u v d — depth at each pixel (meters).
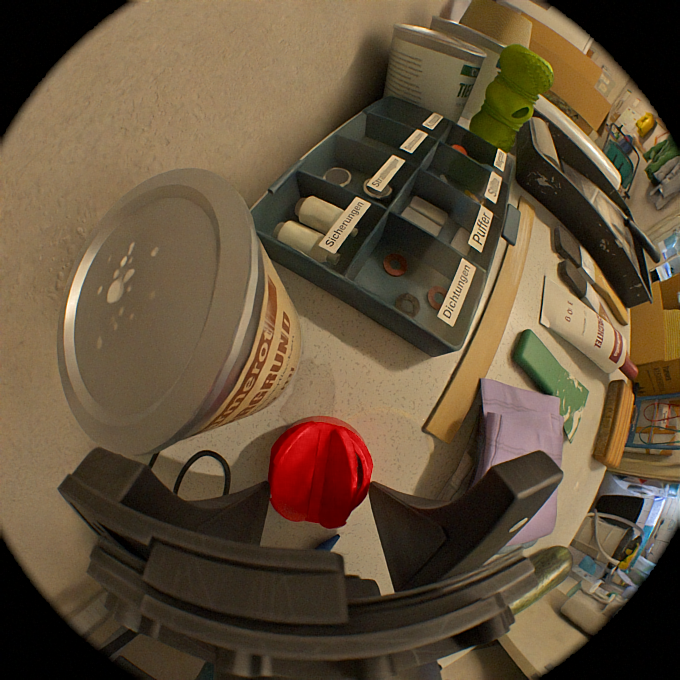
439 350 0.135
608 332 0.128
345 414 0.150
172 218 0.062
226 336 0.051
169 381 0.052
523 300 0.167
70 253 0.064
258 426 0.148
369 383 0.154
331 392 0.153
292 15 0.056
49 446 0.068
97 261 0.060
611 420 0.129
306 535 0.133
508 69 0.083
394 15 0.094
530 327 0.163
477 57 0.091
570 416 0.141
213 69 0.066
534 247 0.179
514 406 0.142
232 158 0.139
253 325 0.063
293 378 0.152
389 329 0.157
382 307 0.130
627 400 0.123
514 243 0.132
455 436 0.148
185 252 0.059
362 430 0.149
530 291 0.169
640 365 0.457
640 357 0.462
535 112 0.179
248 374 0.070
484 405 0.138
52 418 0.073
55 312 0.066
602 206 0.176
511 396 0.146
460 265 0.128
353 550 0.131
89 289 0.058
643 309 0.480
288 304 0.111
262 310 0.068
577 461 0.138
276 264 0.169
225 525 0.061
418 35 0.088
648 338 0.421
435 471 0.143
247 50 0.069
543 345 0.148
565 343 0.161
